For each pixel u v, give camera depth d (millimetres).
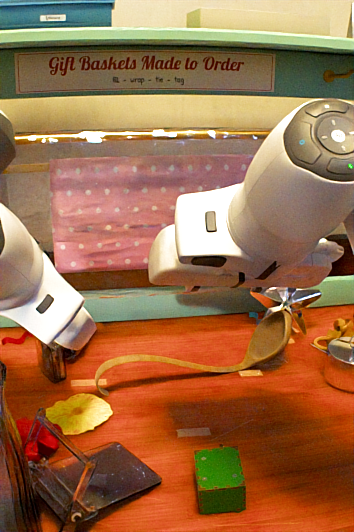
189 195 480
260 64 813
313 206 359
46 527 512
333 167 337
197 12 691
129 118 912
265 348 817
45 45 708
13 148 489
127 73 785
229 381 778
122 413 702
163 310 955
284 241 414
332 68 834
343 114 350
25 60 750
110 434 660
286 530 515
